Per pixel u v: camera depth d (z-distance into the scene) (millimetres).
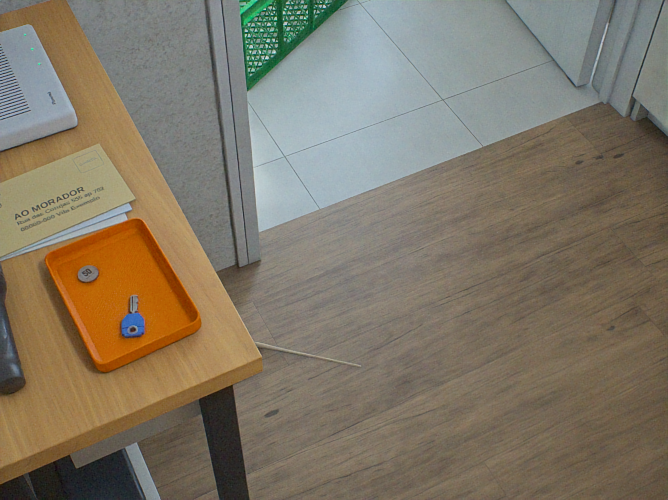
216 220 1955
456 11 2663
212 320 1030
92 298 1044
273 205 2201
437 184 2247
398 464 1793
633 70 2296
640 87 2288
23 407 961
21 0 1391
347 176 2261
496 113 2402
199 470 1782
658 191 2239
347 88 2457
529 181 2255
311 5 2522
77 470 1349
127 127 1217
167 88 1641
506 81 2479
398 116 2392
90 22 1473
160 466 1786
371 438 1827
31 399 967
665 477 1781
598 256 2114
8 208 1120
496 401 1880
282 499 1747
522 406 1873
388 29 2610
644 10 2185
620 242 2140
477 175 2266
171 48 1584
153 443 1816
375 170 2274
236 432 1136
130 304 1033
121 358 977
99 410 960
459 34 2599
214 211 1932
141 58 1569
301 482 1768
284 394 1886
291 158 2297
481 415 1860
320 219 2175
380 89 2456
